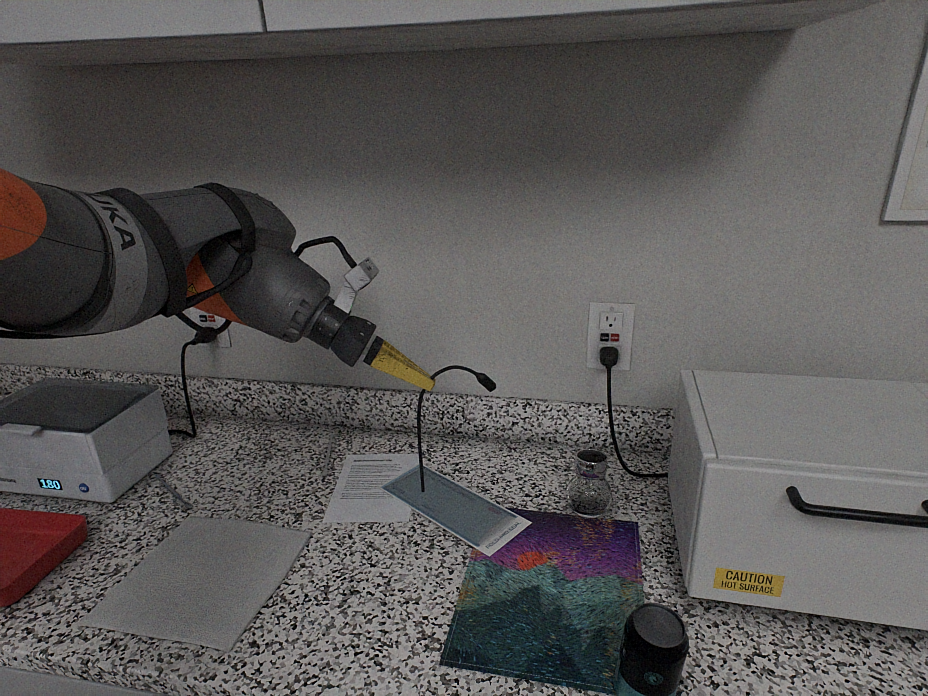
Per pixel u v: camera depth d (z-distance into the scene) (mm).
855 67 763
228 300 726
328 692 625
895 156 791
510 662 646
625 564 773
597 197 887
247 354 1129
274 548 824
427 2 544
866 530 625
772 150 817
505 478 958
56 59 843
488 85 859
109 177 1044
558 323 975
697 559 682
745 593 686
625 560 779
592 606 712
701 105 813
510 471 975
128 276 560
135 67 959
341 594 746
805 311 888
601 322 952
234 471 1002
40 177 1073
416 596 739
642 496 905
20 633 713
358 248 998
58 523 865
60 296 509
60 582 785
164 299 612
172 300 620
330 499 923
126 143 1013
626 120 839
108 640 697
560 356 997
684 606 712
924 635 670
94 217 539
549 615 702
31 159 1063
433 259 978
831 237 843
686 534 723
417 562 792
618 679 593
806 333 900
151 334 1157
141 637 699
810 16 618
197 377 1160
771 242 861
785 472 620
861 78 766
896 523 578
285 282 734
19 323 530
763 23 666
